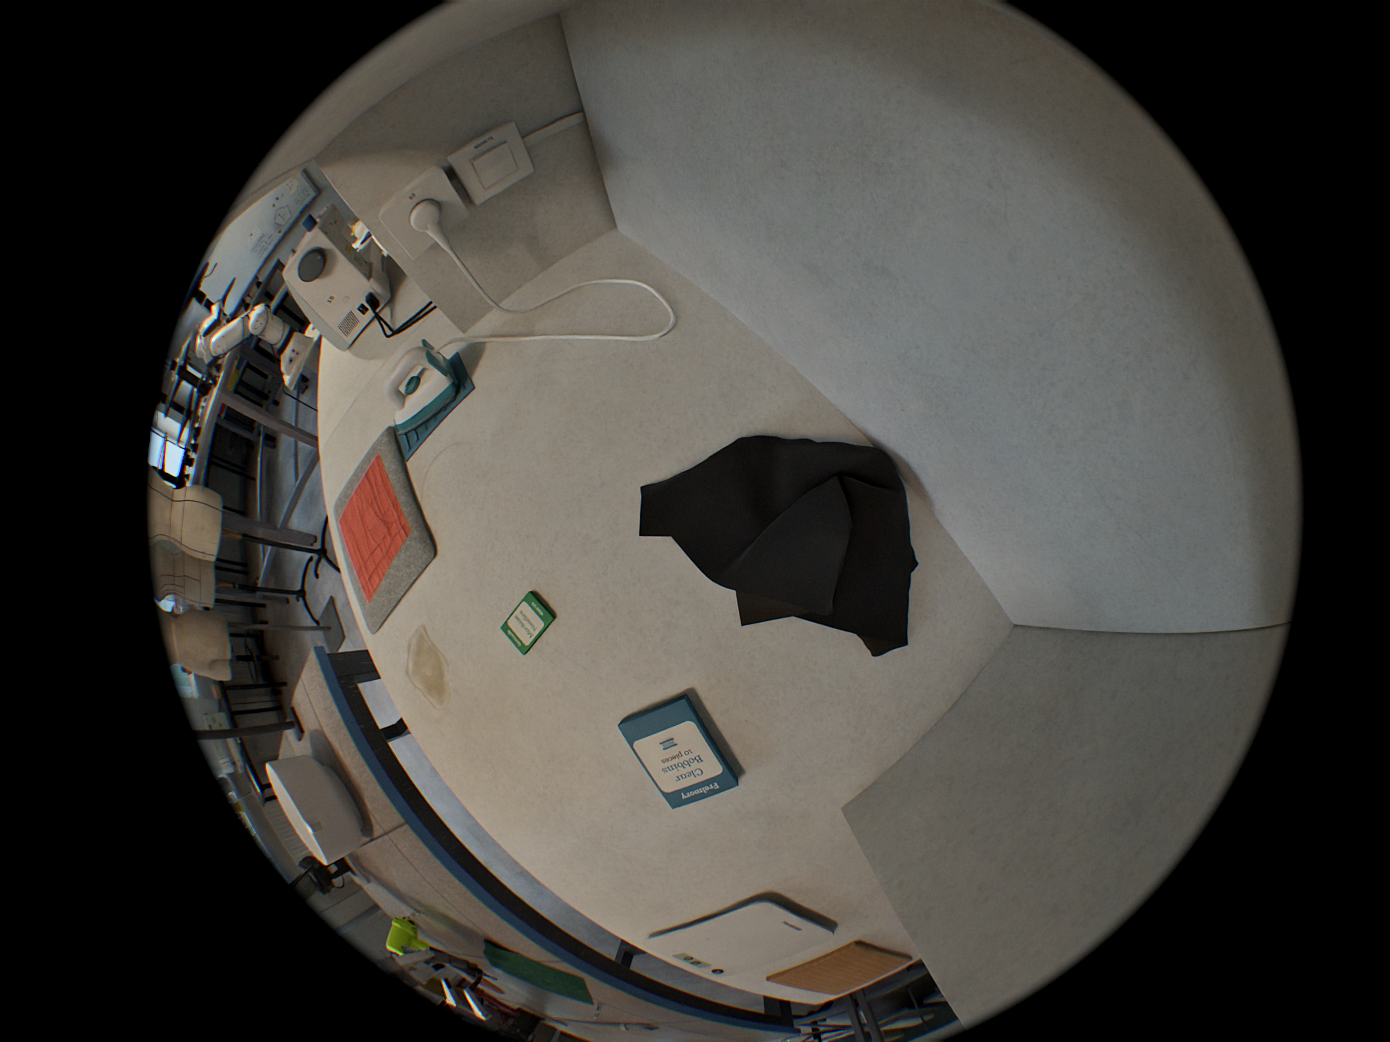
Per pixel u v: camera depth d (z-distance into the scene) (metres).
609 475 0.355
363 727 0.279
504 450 0.362
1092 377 0.111
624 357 0.384
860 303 0.231
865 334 0.252
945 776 0.219
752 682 0.313
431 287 0.300
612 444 0.361
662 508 0.327
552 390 0.377
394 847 0.194
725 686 0.312
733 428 0.364
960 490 0.280
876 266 0.192
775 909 0.230
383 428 0.376
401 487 0.343
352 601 0.322
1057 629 0.243
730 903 0.247
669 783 0.276
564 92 0.182
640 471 0.355
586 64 0.139
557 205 0.339
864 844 0.207
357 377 0.404
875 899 0.238
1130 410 0.097
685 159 0.222
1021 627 0.300
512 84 0.131
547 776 0.287
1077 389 0.125
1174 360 0.056
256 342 0.634
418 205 0.175
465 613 0.325
